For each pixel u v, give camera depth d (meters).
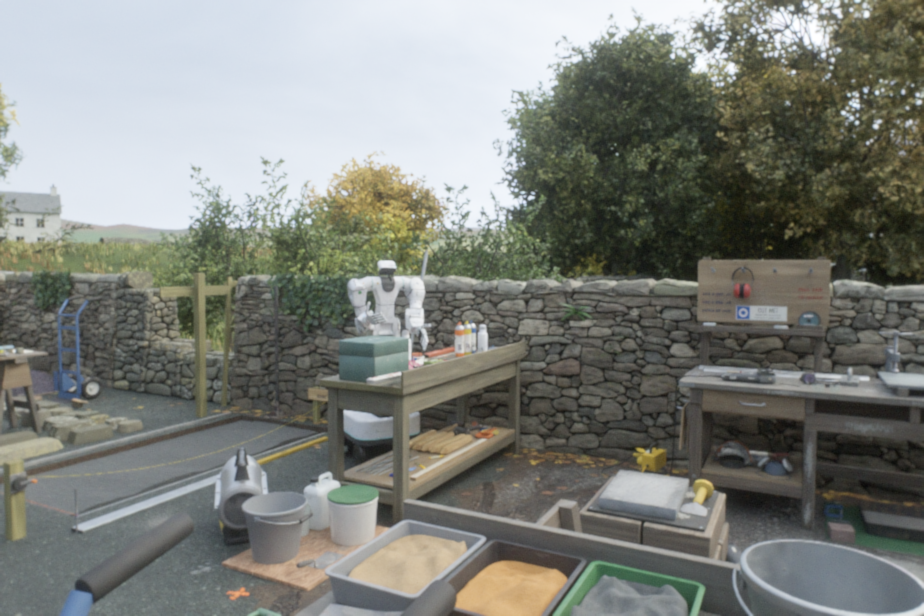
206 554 3.311
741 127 28.295
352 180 40.999
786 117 25.891
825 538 3.549
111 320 7.869
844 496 4.214
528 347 5.391
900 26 22.271
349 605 1.153
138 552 0.766
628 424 4.982
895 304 4.209
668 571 1.174
